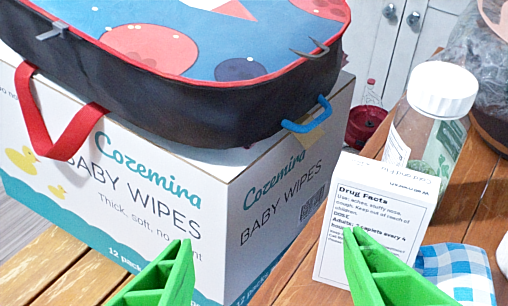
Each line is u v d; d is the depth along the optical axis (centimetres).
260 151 73.7
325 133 88.4
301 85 70.4
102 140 78.5
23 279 92.9
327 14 74.4
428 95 53.0
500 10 69.0
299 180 88.2
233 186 70.5
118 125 74.6
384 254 12.7
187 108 64.7
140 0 71.1
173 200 77.2
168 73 61.9
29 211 167.1
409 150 56.7
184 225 79.2
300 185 89.5
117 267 96.4
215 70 63.1
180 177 73.5
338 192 49.2
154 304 11.4
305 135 78.3
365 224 50.8
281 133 76.8
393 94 173.9
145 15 69.0
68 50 68.8
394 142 58.9
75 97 77.0
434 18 155.7
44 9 67.4
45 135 85.1
